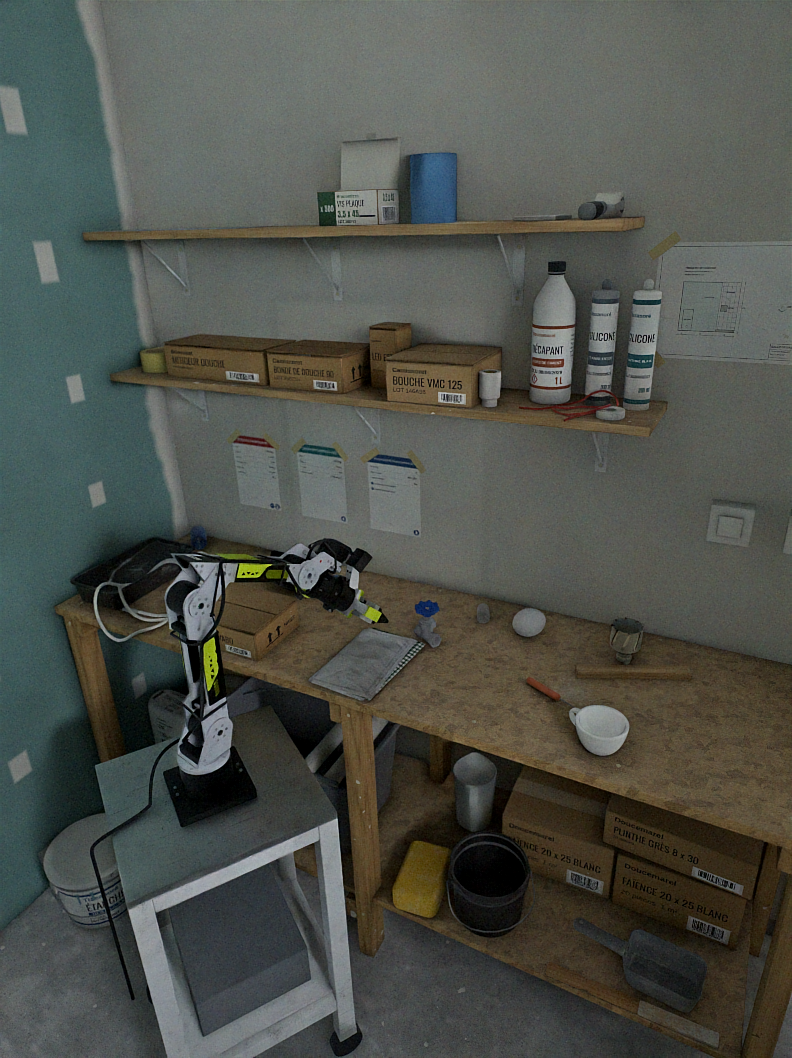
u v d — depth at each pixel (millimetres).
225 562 1189
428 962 1751
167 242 1849
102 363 1845
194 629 1188
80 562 1886
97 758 2051
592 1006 1643
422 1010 1647
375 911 1724
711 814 1134
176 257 1853
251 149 1637
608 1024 1606
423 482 1759
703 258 1296
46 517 1772
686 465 1449
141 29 1653
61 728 1920
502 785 2018
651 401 1420
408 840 1845
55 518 1796
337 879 1343
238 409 1950
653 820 1553
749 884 1464
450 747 2026
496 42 1321
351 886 1725
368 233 1368
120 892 1850
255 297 1785
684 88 1214
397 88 1435
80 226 1724
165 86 1679
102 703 1953
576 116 1306
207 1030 1397
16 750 1806
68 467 1805
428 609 1577
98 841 1236
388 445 1766
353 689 1439
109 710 1980
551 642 1592
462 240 1489
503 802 1952
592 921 1621
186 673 1271
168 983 1226
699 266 1304
